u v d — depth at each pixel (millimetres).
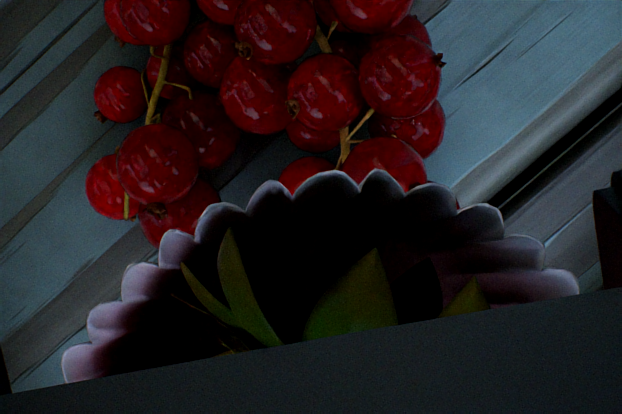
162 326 139
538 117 190
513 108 191
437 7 195
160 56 192
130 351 134
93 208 199
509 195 204
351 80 175
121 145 184
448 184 192
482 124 192
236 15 176
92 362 123
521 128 191
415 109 171
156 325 137
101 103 198
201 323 143
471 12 193
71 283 205
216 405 53
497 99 192
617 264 122
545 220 189
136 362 138
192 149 183
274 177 199
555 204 189
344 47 192
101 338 119
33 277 207
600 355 51
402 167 167
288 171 190
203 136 189
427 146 183
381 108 172
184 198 190
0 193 209
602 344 52
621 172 126
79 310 205
